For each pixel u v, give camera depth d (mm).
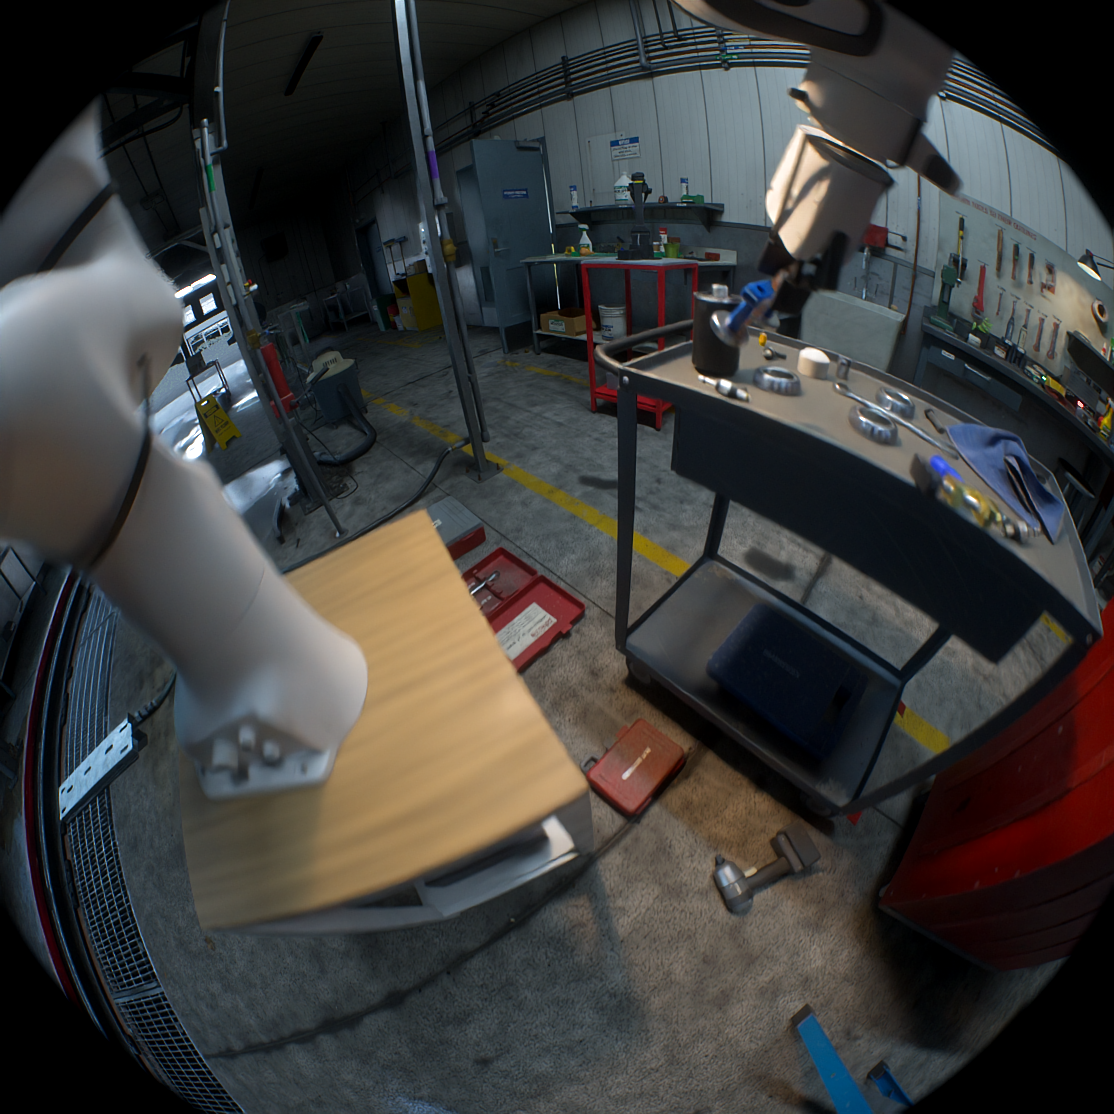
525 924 674
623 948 609
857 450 369
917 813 642
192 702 201
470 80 1972
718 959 545
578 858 786
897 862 571
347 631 363
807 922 551
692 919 635
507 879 615
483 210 2456
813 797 670
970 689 828
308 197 5248
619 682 1119
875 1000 293
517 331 3396
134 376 116
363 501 1937
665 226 2246
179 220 2655
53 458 61
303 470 1865
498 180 2341
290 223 5877
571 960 599
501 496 1812
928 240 985
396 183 3868
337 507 1936
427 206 1055
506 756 268
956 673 887
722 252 2082
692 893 683
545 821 264
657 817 835
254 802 237
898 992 273
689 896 679
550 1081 339
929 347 1119
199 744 211
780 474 425
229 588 189
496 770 261
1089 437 475
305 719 247
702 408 455
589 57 1323
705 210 1898
